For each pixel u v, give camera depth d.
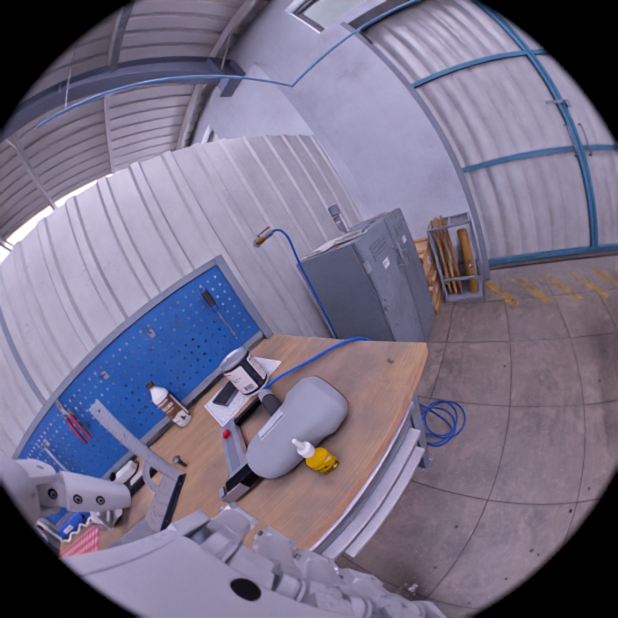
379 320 0.922
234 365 0.517
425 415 0.866
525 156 0.629
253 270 1.059
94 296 0.535
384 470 0.359
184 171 0.797
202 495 0.273
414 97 0.853
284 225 1.209
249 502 0.240
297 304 1.233
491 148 0.860
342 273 0.900
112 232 0.583
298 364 0.595
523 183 0.820
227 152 0.943
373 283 0.823
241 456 0.307
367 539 0.281
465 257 1.275
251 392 0.548
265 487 0.264
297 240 1.268
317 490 0.228
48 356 0.338
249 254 1.048
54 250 0.370
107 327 0.572
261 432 0.287
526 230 1.034
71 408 0.316
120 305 0.617
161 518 0.192
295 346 0.707
